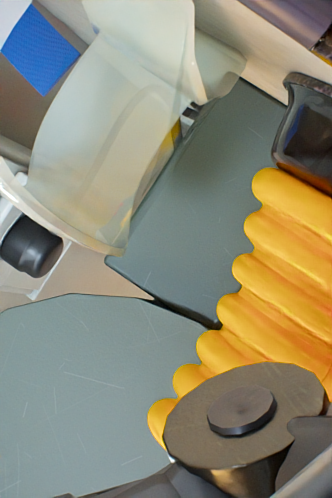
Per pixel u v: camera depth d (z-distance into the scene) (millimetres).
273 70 407
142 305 477
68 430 479
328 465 59
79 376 480
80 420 478
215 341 380
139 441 473
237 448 88
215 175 483
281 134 379
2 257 866
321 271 355
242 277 377
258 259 379
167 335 474
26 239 854
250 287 373
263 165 480
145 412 474
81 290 1323
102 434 476
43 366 483
